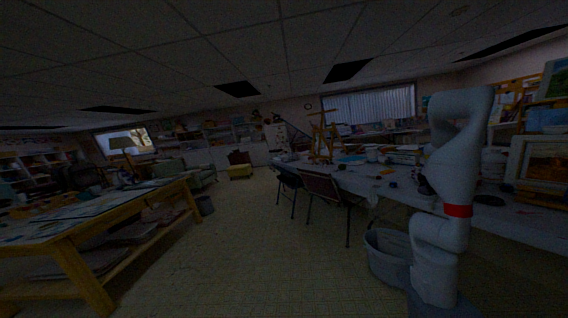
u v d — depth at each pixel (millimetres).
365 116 4675
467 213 373
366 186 1120
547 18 1861
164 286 1225
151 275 1347
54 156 4830
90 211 1167
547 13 1740
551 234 540
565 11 1753
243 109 4782
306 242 1475
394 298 932
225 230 1842
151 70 1764
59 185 3085
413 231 433
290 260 1300
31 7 861
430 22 1586
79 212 1182
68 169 2995
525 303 828
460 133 394
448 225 389
